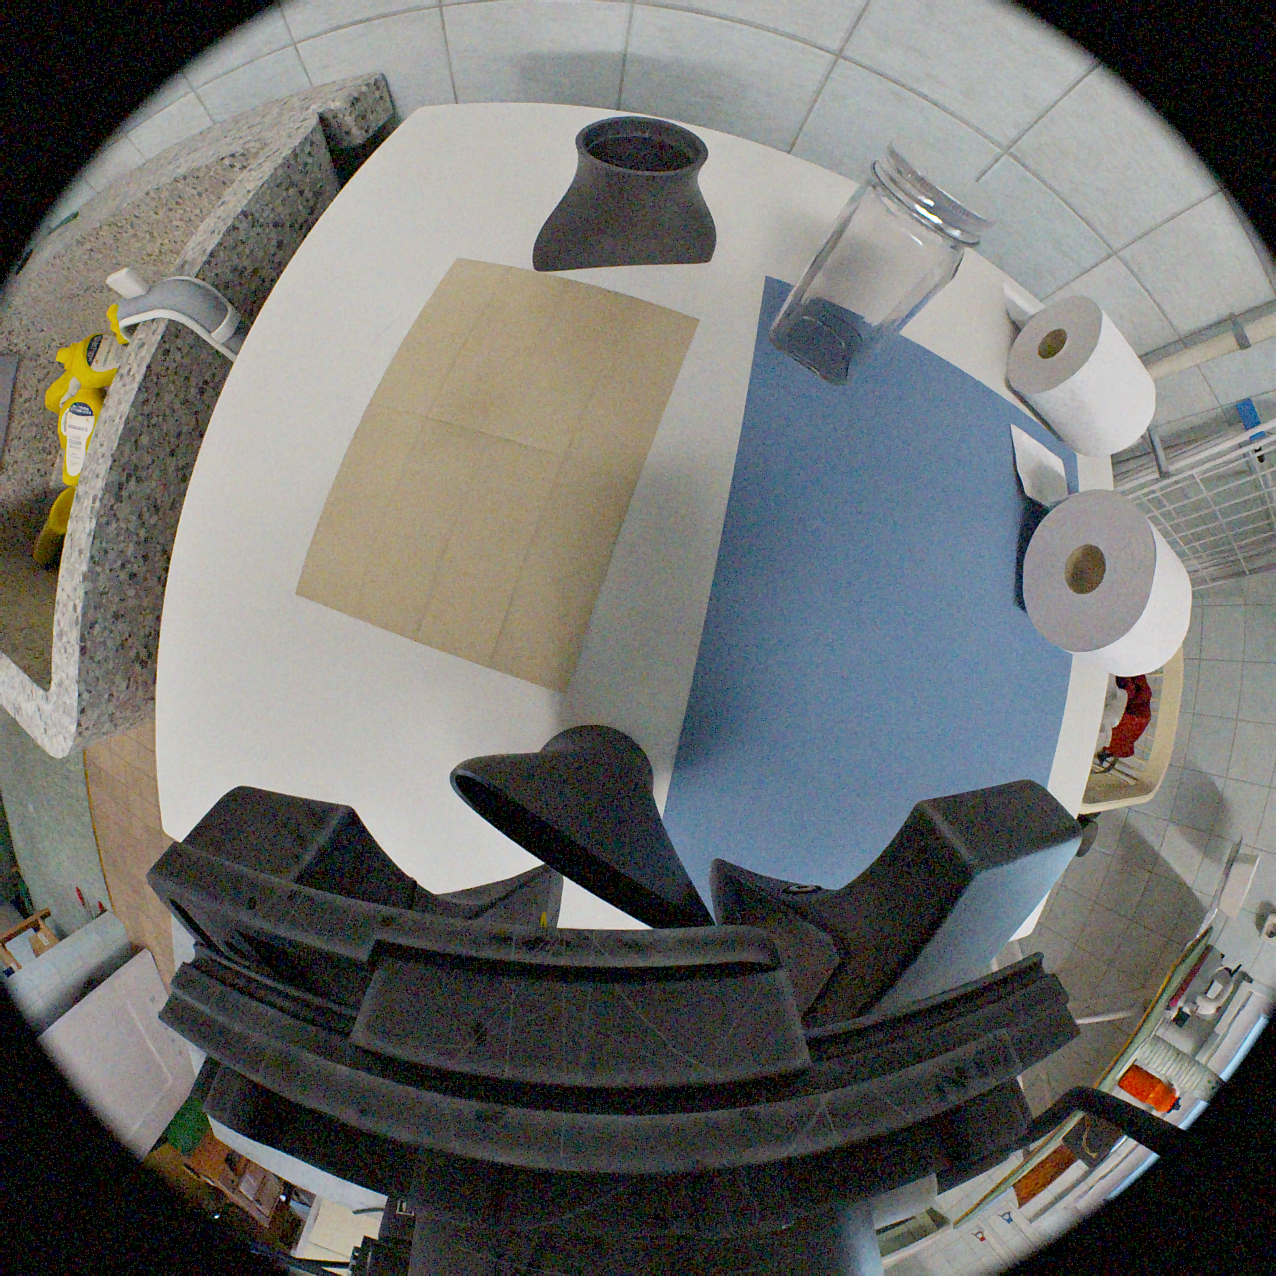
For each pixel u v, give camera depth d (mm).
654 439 175
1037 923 930
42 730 112
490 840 168
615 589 173
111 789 790
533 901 97
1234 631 501
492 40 129
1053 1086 514
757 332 180
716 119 212
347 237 151
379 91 150
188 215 156
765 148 182
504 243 164
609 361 171
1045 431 208
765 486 180
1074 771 216
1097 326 125
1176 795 609
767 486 180
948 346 197
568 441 169
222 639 150
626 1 99
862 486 187
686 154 113
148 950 773
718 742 178
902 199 82
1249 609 451
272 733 154
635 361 172
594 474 171
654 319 173
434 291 159
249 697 152
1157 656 130
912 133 167
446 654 165
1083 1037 539
